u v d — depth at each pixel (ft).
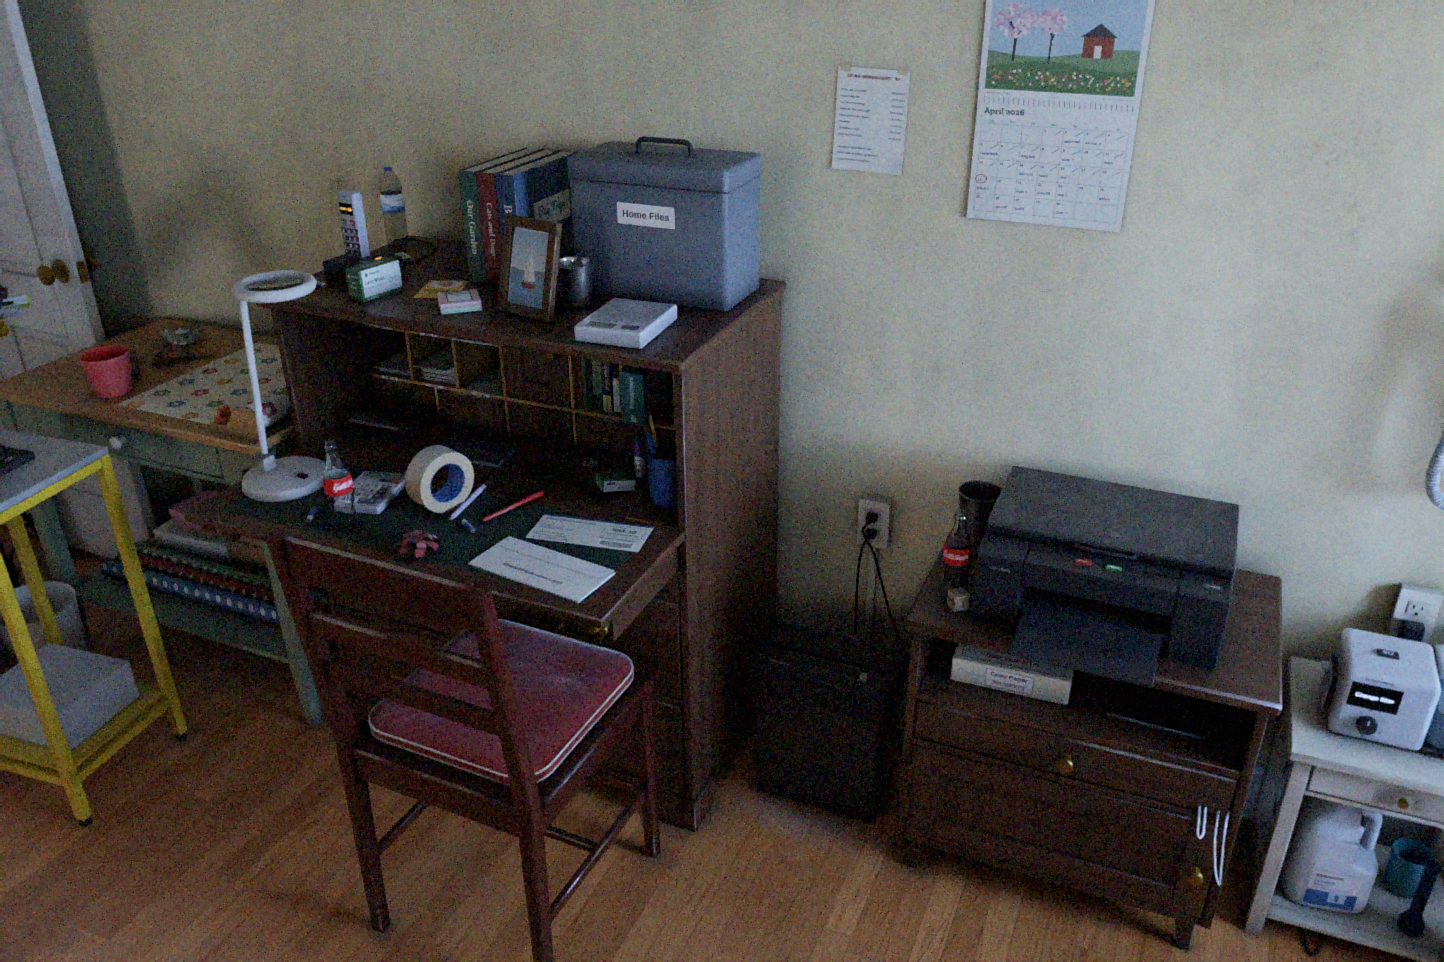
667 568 6.843
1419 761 6.363
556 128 7.927
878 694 7.445
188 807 8.164
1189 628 6.175
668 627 7.231
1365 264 6.257
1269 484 6.985
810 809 8.125
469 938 7.125
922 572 8.267
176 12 8.835
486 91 8.025
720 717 8.041
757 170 7.011
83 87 9.573
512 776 5.901
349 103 8.542
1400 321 6.306
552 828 7.113
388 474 7.401
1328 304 6.419
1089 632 6.288
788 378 8.031
